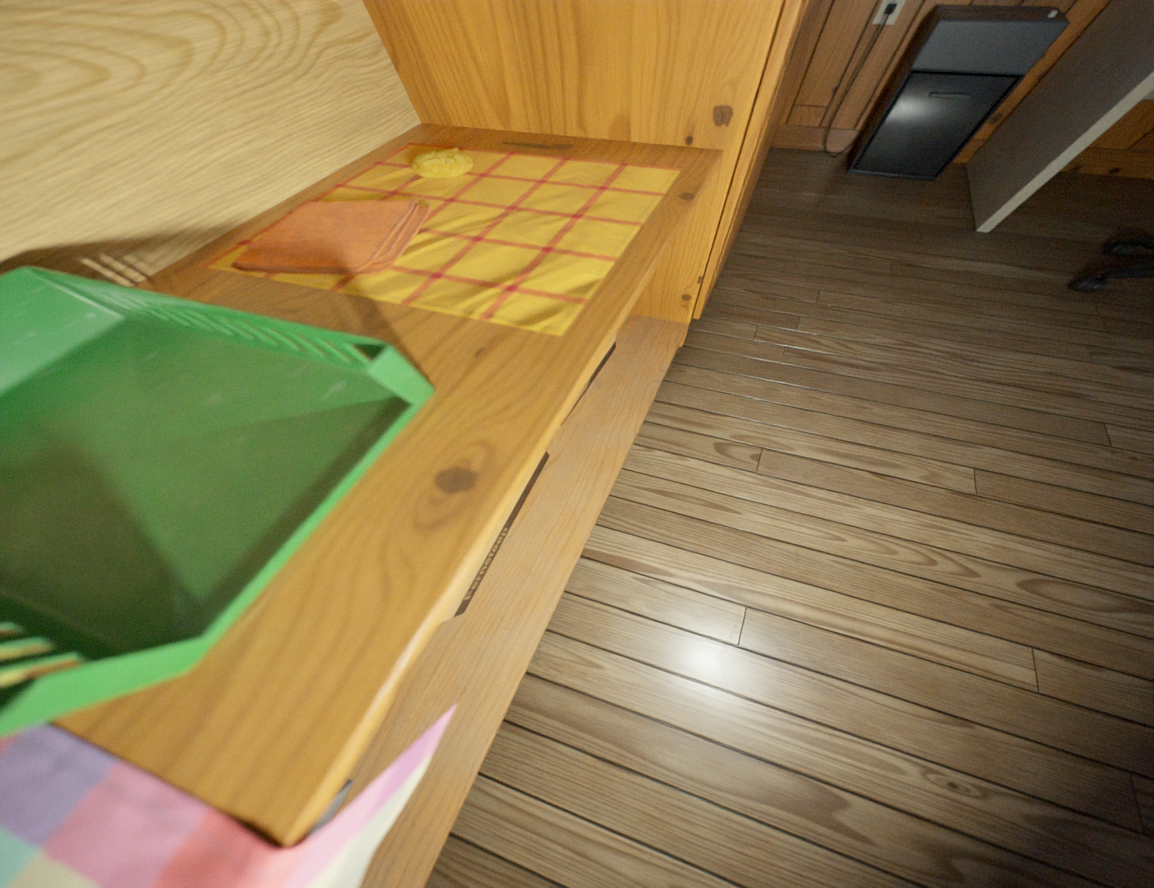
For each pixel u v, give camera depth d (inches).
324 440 9.51
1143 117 46.90
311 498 8.64
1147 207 48.13
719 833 18.42
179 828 5.77
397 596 7.55
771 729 20.55
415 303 12.60
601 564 25.62
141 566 7.88
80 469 9.24
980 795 18.90
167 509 8.59
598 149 18.98
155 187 13.28
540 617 20.38
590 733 20.67
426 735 9.29
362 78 17.99
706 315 39.18
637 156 18.41
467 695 18.55
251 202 15.91
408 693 18.66
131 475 9.11
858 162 53.58
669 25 14.79
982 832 18.19
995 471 28.58
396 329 11.95
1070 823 18.28
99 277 12.89
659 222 15.02
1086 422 30.74
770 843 18.19
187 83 13.04
